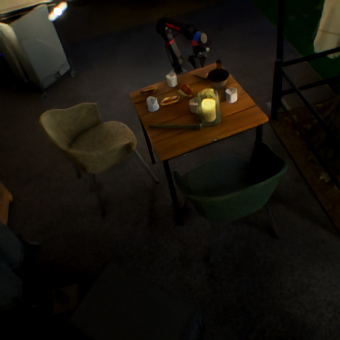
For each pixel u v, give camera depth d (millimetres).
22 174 3242
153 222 2686
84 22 4977
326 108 3005
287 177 2752
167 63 4005
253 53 3863
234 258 2400
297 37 3940
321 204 2538
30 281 2536
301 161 2813
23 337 2288
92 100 3788
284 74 2665
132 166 3087
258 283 2266
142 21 4725
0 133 3680
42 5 3451
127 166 3096
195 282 2337
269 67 3662
